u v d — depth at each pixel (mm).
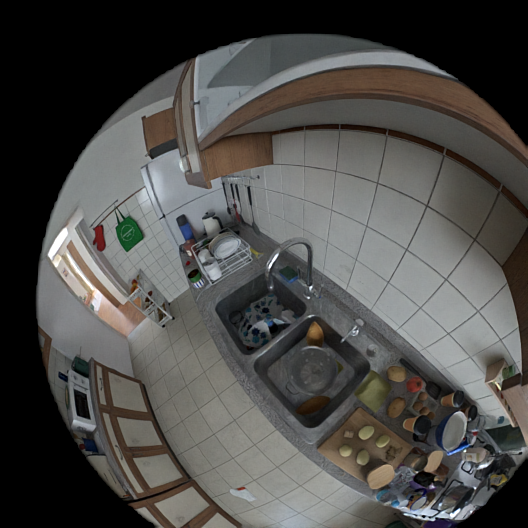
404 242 374
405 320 530
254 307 882
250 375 545
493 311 214
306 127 298
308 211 586
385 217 372
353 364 709
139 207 765
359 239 495
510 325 163
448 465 215
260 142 394
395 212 339
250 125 221
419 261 368
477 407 311
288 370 626
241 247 1010
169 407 999
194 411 1048
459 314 325
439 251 300
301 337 801
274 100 69
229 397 1195
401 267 430
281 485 703
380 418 448
